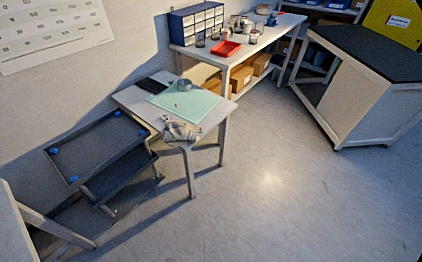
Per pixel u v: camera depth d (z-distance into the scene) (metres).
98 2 0.991
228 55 1.266
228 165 1.714
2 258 0.507
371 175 1.618
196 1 1.499
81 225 1.361
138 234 1.314
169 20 1.360
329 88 1.845
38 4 0.820
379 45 1.634
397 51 1.544
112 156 0.972
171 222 1.369
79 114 1.199
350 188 1.536
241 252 1.229
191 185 1.324
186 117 1.109
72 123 1.191
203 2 1.553
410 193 1.496
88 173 0.902
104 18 1.048
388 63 1.394
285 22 1.820
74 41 0.990
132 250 1.245
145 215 1.407
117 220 1.279
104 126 1.177
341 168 1.671
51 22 0.883
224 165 1.715
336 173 1.636
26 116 0.984
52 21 0.884
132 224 1.362
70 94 1.101
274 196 1.498
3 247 0.528
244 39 1.513
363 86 1.481
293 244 1.258
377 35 1.807
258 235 1.300
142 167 1.218
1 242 0.537
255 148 1.849
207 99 1.232
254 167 1.694
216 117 1.110
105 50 1.138
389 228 1.318
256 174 1.643
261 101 2.388
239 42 1.469
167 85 1.362
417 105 1.463
